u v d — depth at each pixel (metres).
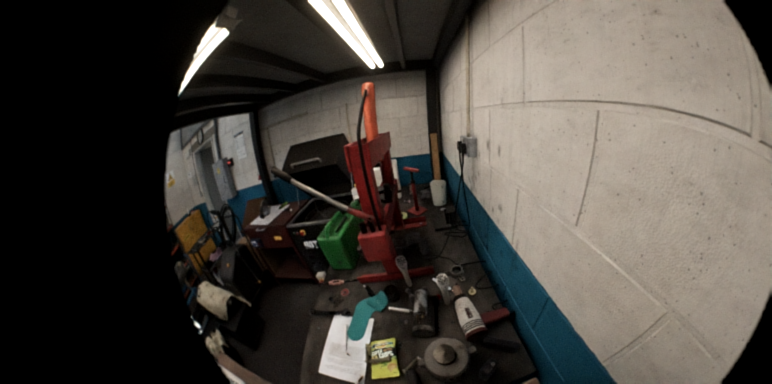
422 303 0.551
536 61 0.323
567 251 0.332
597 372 0.202
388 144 0.907
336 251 0.724
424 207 1.474
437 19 0.764
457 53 0.906
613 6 0.118
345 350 0.397
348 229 0.816
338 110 1.492
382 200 0.773
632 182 0.188
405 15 0.660
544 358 0.408
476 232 1.042
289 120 1.277
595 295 0.254
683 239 0.115
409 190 1.806
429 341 0.511
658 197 0.151
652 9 0.070
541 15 0.256
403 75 1.595
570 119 0.281
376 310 0.603
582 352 0.261
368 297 0.659
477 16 0.542
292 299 1.085
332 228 0.763
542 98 0.339
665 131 0.129
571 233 0.319
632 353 0.145
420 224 1.231
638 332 0.151
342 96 1.451
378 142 0.672
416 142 1.935
